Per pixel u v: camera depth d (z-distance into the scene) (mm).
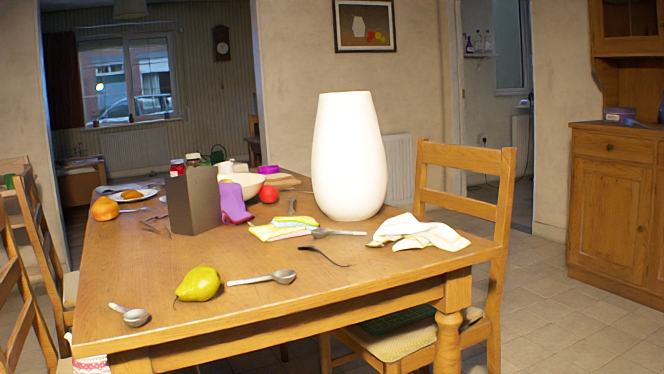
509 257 3061
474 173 5283
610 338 1942
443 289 1098
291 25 3534
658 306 2098
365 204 1317
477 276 2806
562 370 1770
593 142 2349
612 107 2447
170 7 7418
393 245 1127
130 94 7494
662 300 2074
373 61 3868
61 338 1602
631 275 2219
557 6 2909
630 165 2171
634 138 2113
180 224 1318
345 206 1314
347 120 1278
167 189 1315
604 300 2308
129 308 857
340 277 958
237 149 8297
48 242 1770
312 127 3742
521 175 5594
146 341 768
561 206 3175
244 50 8055
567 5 2833
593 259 2443
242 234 1295
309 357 2068
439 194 1577
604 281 2412
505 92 5411
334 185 1301
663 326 1953
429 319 1379
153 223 1466
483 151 1389
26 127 2885
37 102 2890
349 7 3693
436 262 1000
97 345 733
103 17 7006
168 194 1317
